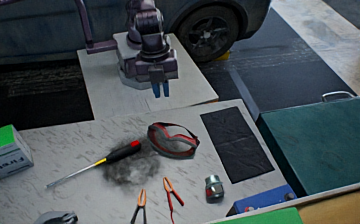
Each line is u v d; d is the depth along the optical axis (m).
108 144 0.746
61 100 1.973
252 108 2.075
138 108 1.032
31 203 0.618
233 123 0.833
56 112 1.892
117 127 0.790
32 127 1.786
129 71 1.040
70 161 0.701
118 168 0.698
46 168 0.681
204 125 0.820
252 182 0.701
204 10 1.966
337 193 0.331
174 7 1.872
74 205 0.623
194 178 0.696
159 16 0.491
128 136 0.770
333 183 0.714
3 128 0.610
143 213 0.607
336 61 2.620
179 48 1.326
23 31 1.735
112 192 0.652
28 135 0.745
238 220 0.208
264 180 0.708
